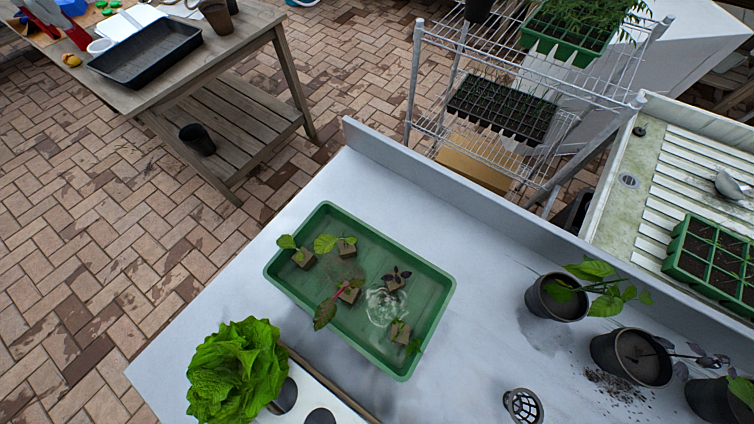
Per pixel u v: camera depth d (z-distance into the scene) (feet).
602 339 1.576
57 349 4.202
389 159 2.220
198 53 3.479
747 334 1.401
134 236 5.102
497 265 1.925
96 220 5.288
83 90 7.156
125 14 3.911
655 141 3.022
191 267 4.796
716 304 2.181
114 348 4.203
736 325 1.422
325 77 7.241
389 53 7.718
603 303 1.180
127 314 4.444
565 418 1.505
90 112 6.756
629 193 2.708
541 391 1.566
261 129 5.256
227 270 1.941
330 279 1.884
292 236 1.901
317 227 2.075
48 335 4.312
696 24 3.801
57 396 3.909
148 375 1.638
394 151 2.086
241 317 1.787
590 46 2.213
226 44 3.564
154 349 1.705
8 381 4.009
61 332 4.319
